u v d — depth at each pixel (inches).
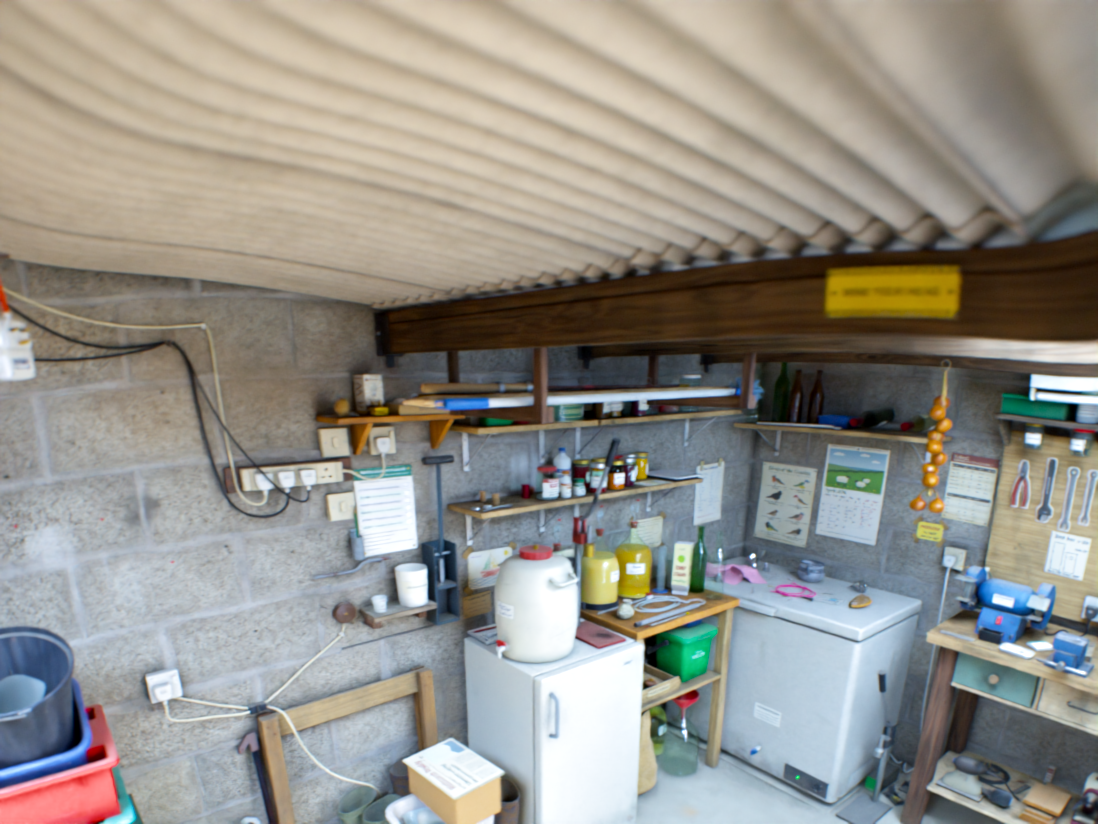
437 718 103.71
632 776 103.55
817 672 108.82
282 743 88.67
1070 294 28.88
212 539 76.60
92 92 26.28
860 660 103.66
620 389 80.66
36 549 65.53
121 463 68.79
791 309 40.73
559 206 38.73
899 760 126.00
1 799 54.26
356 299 78.02
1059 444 91.70
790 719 114.86
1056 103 21.23
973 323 32.64
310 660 87.79
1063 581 95.23
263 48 20.59
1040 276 29.59
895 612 108.23
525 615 87.53
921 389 108.96
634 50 19.41
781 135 24.46
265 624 83.01
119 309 64.52
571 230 43.23
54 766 56.63
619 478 103.56
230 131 27.68
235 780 85.89
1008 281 30.71
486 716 99.24
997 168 24.70
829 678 107.34
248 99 25.02
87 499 67.61
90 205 39.87
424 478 91.37
